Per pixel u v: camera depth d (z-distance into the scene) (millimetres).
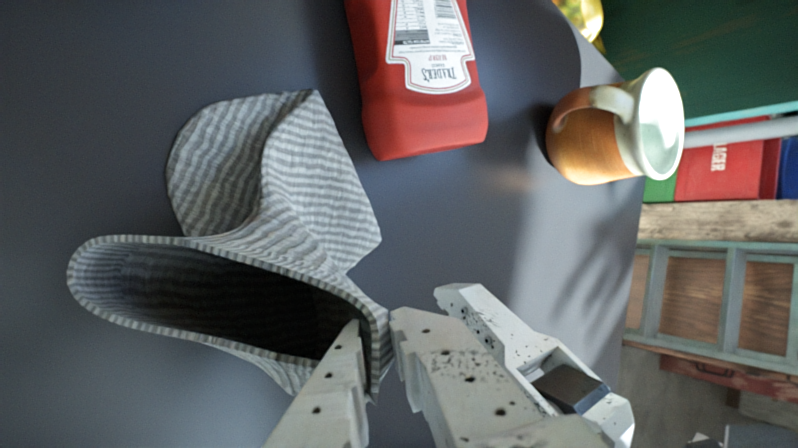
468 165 349
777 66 618
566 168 390
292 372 121
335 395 85
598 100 322
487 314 198
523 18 390
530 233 405
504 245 381
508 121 380
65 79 188
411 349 95
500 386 80
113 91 199
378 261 296
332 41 269
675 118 381
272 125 242
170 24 213
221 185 225
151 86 208
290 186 238
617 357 523
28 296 182
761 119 1581
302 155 242
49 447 188
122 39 200
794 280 1349
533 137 404
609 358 510
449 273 339
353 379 89
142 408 209
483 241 363
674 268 1644
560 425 59
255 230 153
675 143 382
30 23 180
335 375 91
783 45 619
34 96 182
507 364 174
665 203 1792
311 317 257
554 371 185
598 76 477
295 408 83
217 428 232
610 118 348
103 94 196
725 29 686
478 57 354
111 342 201
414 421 320
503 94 375
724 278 1426
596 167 373
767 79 623
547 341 196
